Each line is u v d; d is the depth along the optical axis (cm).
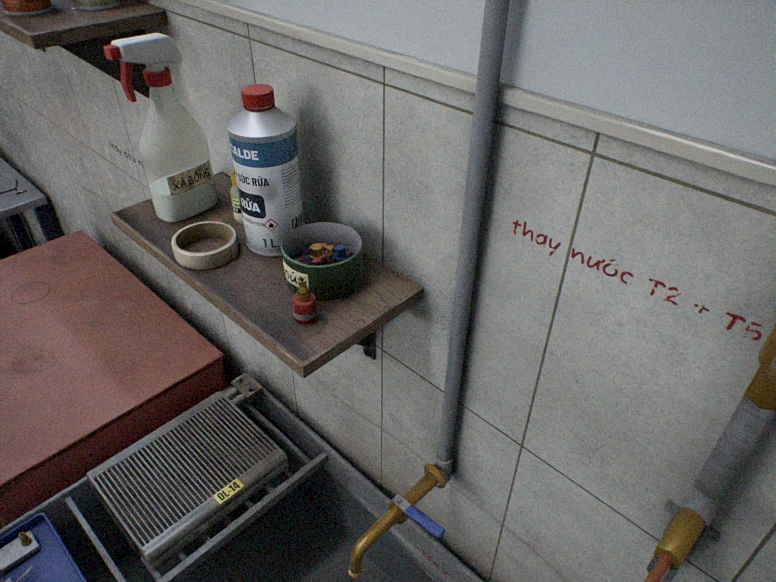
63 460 113.1
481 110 53.4
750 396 45.3
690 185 45.4
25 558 98.5
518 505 81.1
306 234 77.0
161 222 86.9
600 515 69.9
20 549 98.7
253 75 80.9
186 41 89.6
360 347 93.0
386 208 73.0
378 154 69.6
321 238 78.1
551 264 58.4
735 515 56.1
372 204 74.7
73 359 130.0
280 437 119.0
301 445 124.4
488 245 63.4
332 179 78.4
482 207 60.0
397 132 65.7
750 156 41.6
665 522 62.9
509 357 69.0
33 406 119.5
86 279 153.2
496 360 70.9
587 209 52.8
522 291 62.8
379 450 104.4
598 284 55.5
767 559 55.8
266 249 79.0
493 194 59.8
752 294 45.8
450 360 73.4
